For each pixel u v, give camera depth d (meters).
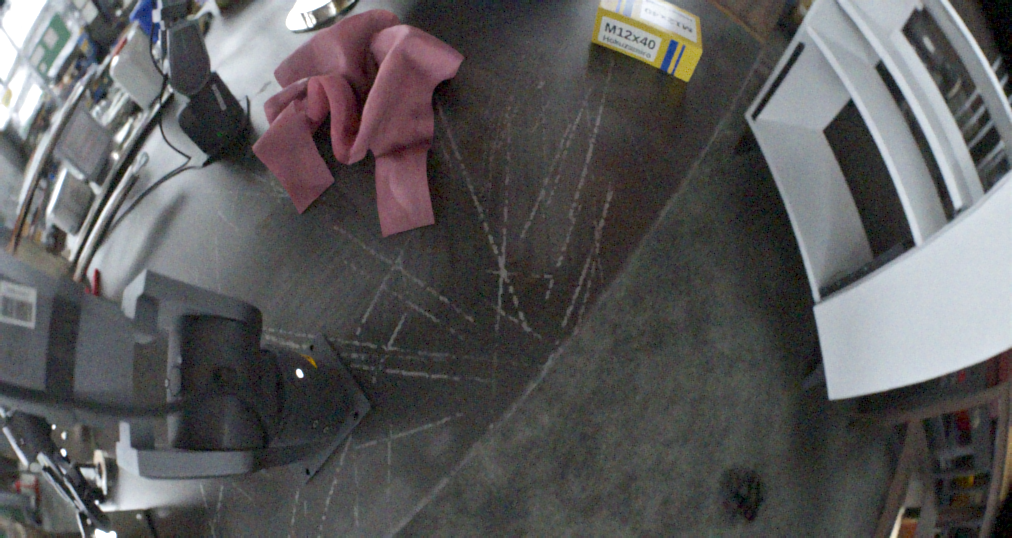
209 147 0.347
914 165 0.348
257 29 0.458
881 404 0.593
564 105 0.332
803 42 0.552
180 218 0.322
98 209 0.359
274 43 0.425
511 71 0.352
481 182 0.305
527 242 0.285
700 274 0.913
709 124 0.325
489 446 0.802
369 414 0.246
